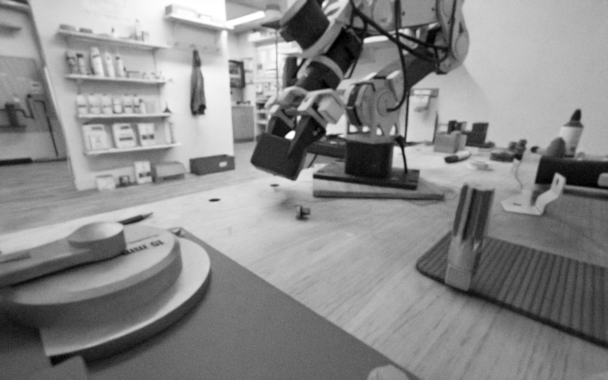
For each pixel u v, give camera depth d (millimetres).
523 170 679
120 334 165
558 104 1322
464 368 173
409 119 1792
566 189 533
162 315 180
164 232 244
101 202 2934
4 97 4432
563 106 1312
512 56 1393
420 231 354
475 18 1458
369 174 523
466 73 1534
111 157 3447
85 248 193
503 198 480
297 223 373
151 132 3492
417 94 1665
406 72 454
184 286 209
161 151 3835
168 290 204
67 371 124
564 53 1276
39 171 4085
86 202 2927
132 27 3309
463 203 224
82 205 2845
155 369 155
